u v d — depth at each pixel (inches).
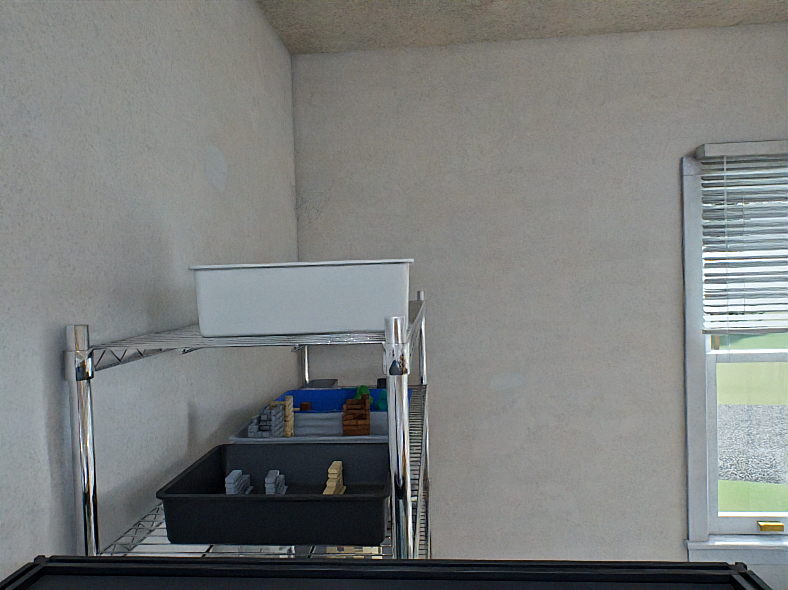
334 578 18.97
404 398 25.47
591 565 18.59
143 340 30.47
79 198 28.88
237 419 50.56
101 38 31.24
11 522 23.67
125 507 32.24
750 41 69.24
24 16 25.32
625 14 65.68
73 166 28.47
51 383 26.38
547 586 17.94
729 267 68.19
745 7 64.87
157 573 19.32
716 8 64.89
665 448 71.78
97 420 29.84
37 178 25.85
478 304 73.14
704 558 71.34
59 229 27.26
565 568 18.39
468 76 72.25
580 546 73.09
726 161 68.50
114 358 31.58
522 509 73.55
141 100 35.38
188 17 42.71
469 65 72.16
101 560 20.02
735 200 67.94
